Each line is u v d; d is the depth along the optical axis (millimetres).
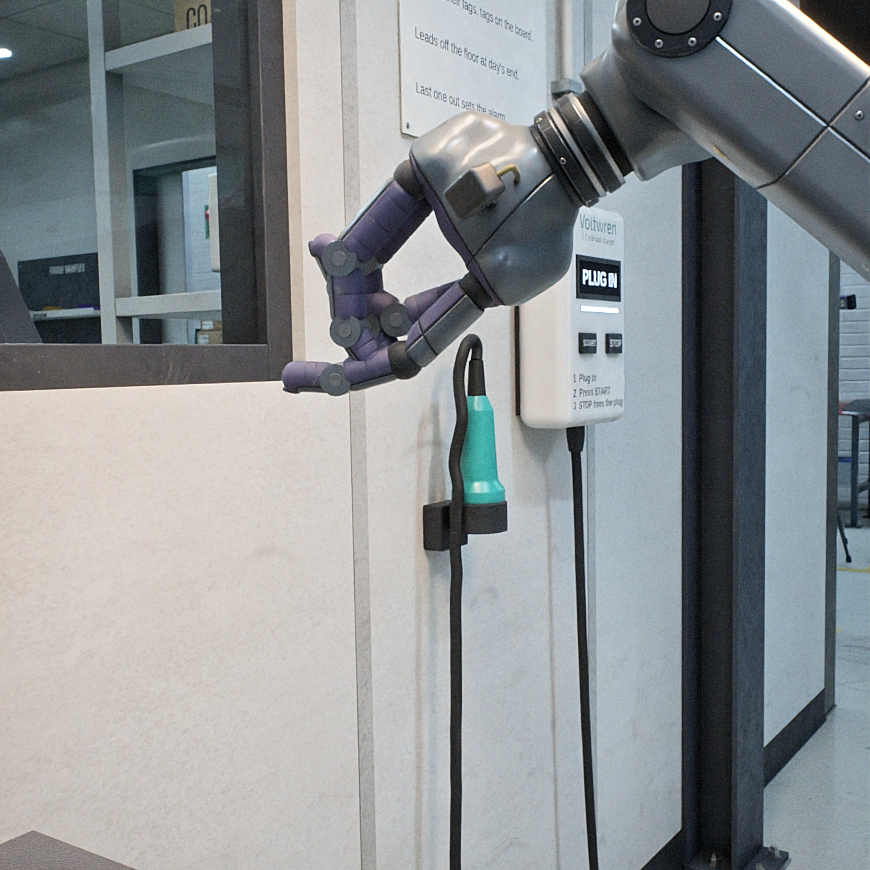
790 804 2820
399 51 1472
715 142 506
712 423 2423
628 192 2104
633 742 2208
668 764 2371
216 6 1310
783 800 2846
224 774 1237
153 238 5278
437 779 1606
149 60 1630
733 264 2367
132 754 1125
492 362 1700
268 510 1284
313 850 1373
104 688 1092
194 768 1198
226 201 1326
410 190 599
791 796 2871
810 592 3294
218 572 1219
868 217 470
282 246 1320
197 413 1185
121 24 4818
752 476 2382
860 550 6443
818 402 3303
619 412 1854
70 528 1052
